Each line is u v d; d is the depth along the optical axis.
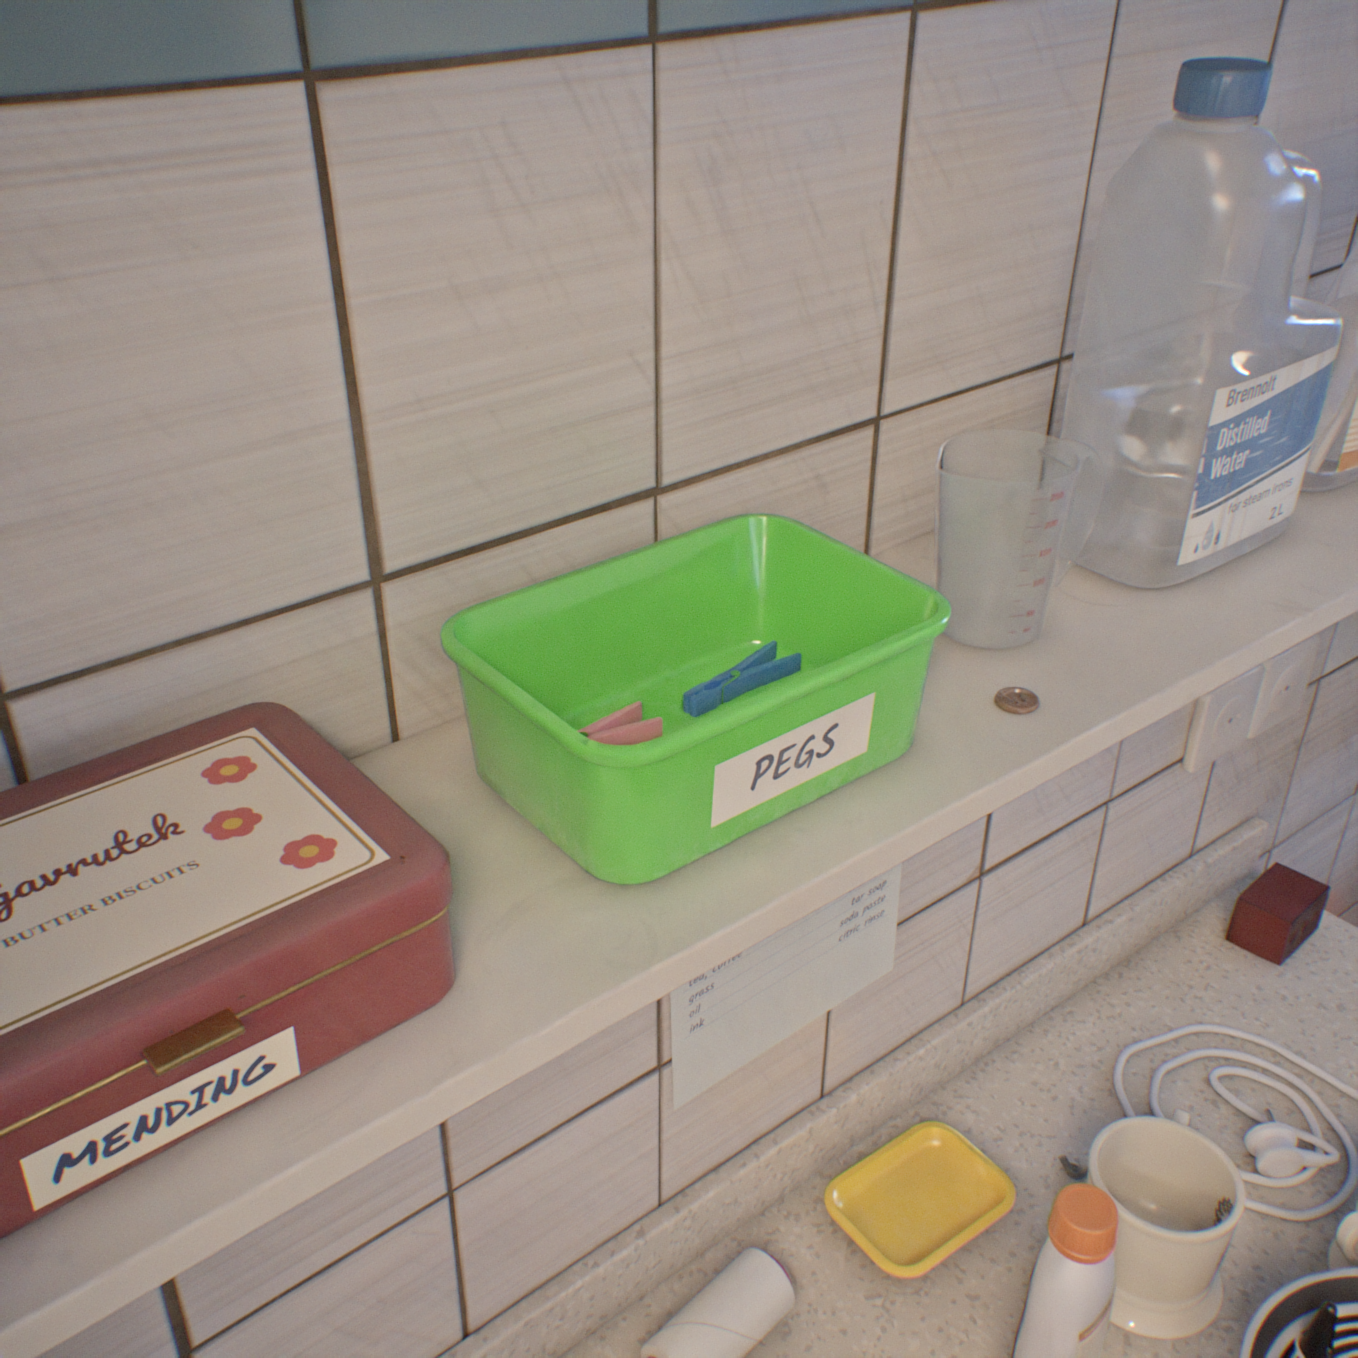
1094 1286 0.854
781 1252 1.038
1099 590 0.801
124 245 0.507
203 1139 0.473
